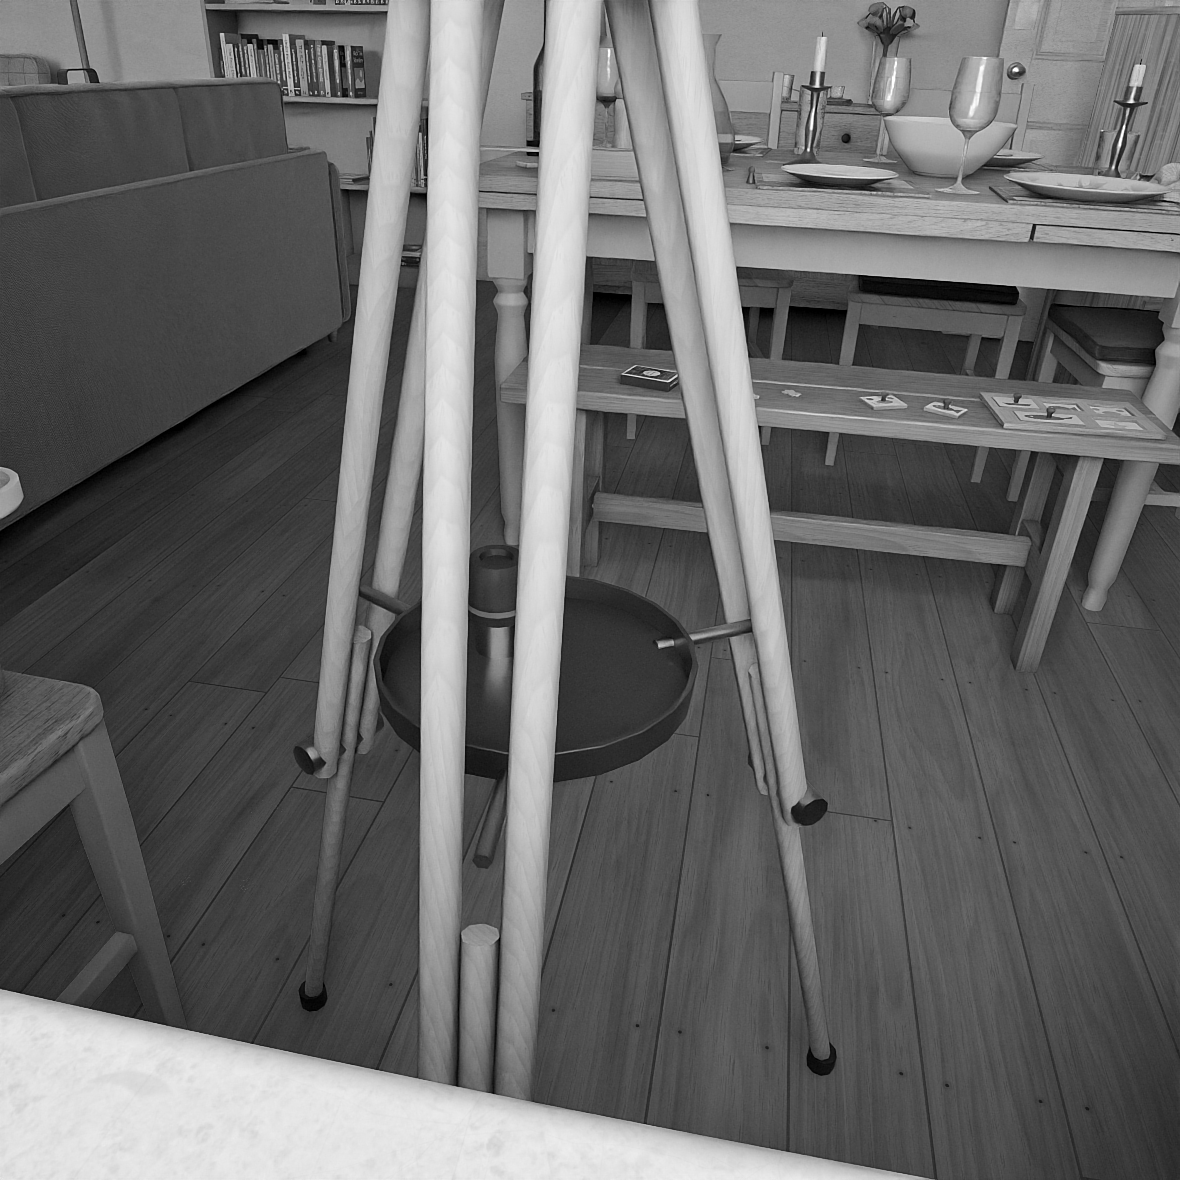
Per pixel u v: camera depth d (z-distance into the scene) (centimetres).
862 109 347.0
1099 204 152.0
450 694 43.5
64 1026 18.7
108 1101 17.4
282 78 399.2
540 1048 102.7
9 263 184.1
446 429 40.5
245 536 207.9
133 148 234.7
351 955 112.6
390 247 49.8
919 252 164.2
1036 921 119.8
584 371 167.4
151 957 93.3
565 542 41.9
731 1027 105.6
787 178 169.4
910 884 124.8
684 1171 16.6
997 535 171.5
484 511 222.5
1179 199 159.1
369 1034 103.5
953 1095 99.0
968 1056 103.0
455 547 41.9
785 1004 108.3
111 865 86.0
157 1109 17.3
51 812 77.8
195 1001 106.4
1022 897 123.2
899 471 251.7
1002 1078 100.8
